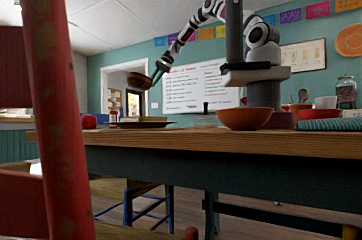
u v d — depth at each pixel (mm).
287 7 2840
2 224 170
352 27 2474
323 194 346
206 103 954
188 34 906
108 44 4215
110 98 5641
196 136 396
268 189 388
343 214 1577
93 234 164
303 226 992
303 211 1639
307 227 984
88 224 158
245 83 606
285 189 374
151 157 524
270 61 532
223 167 431
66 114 140
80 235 151
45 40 129
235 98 3190
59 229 145
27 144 3726
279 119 522
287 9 2840
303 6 2747
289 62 2832
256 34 577
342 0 2415
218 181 437
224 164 430
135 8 2945
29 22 126
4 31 147
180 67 3667
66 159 141
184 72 3628
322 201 347
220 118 439
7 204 169
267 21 2827
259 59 564
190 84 3572
